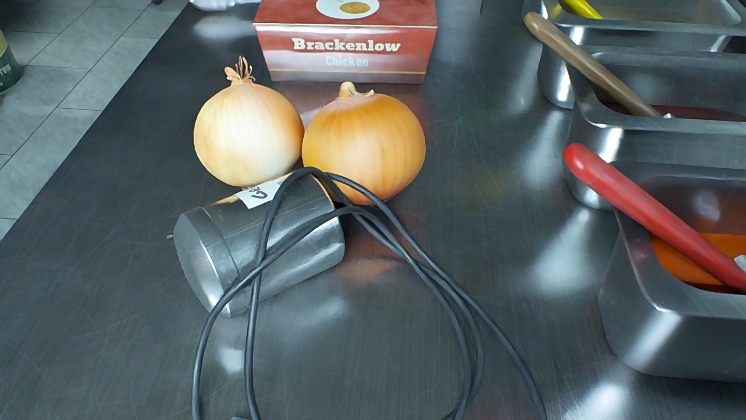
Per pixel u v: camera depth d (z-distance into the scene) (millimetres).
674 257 310
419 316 349
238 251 305
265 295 327
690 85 410
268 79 556
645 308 276
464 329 342
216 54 592
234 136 376
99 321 343
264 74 563
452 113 515
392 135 361
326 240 331
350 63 532
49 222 406
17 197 1719
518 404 307
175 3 2773
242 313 349
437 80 558
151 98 528
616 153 365
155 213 414
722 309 236
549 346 334
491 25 650
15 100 2117
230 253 303
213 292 303
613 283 315
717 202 308
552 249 392
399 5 529
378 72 540
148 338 335
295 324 343
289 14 512
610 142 361
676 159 365
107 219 409
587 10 469
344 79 548
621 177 252
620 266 305
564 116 513
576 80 372
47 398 306
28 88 2181
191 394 299
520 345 334
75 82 2217
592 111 344
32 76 2247
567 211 420
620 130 351
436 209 420
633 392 313
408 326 343
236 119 377
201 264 299
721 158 361
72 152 466
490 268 378
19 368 319
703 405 307
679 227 265
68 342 332
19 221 406
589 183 242
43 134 1960
